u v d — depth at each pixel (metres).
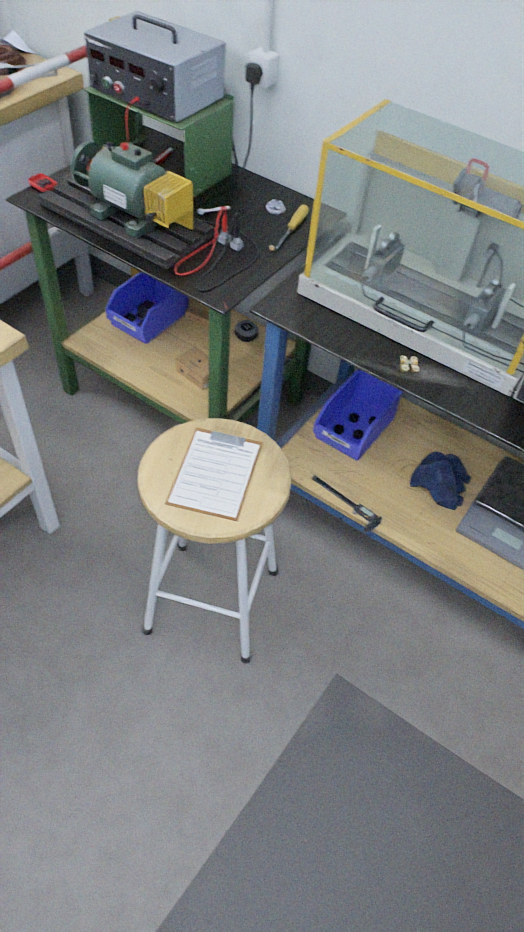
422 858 1.667
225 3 1.822
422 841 1.690
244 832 1.677
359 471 2.063
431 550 1.911
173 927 1.545
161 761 1.767
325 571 2.135
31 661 1.902
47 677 1.878
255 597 2.065
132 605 2.023
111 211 1.851
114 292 2.298
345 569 2.145
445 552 1.910
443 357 1.544
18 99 2.074
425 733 1.856
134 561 2.111
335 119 1.854
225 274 1.784
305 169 2.007
